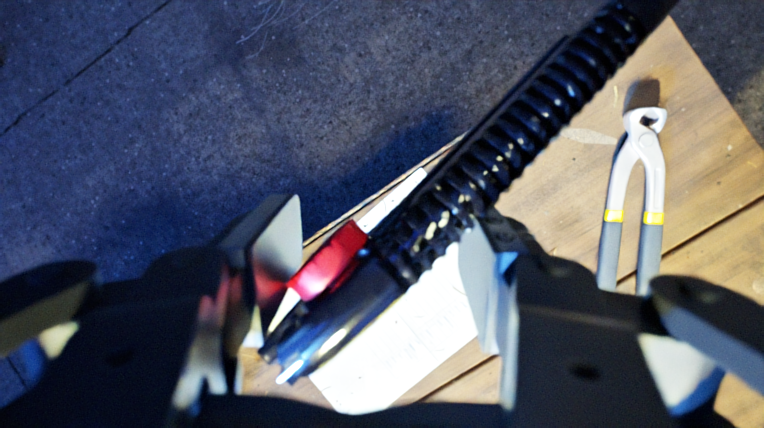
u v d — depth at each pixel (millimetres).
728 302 55
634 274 392
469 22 1200
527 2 1180
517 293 57
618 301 64
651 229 370
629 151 374
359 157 1255
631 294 66
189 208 1321
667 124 379
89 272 62
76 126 1347
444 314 410
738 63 1132
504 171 83
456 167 86
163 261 66
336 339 86
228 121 1292
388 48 1228
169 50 1300
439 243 82
